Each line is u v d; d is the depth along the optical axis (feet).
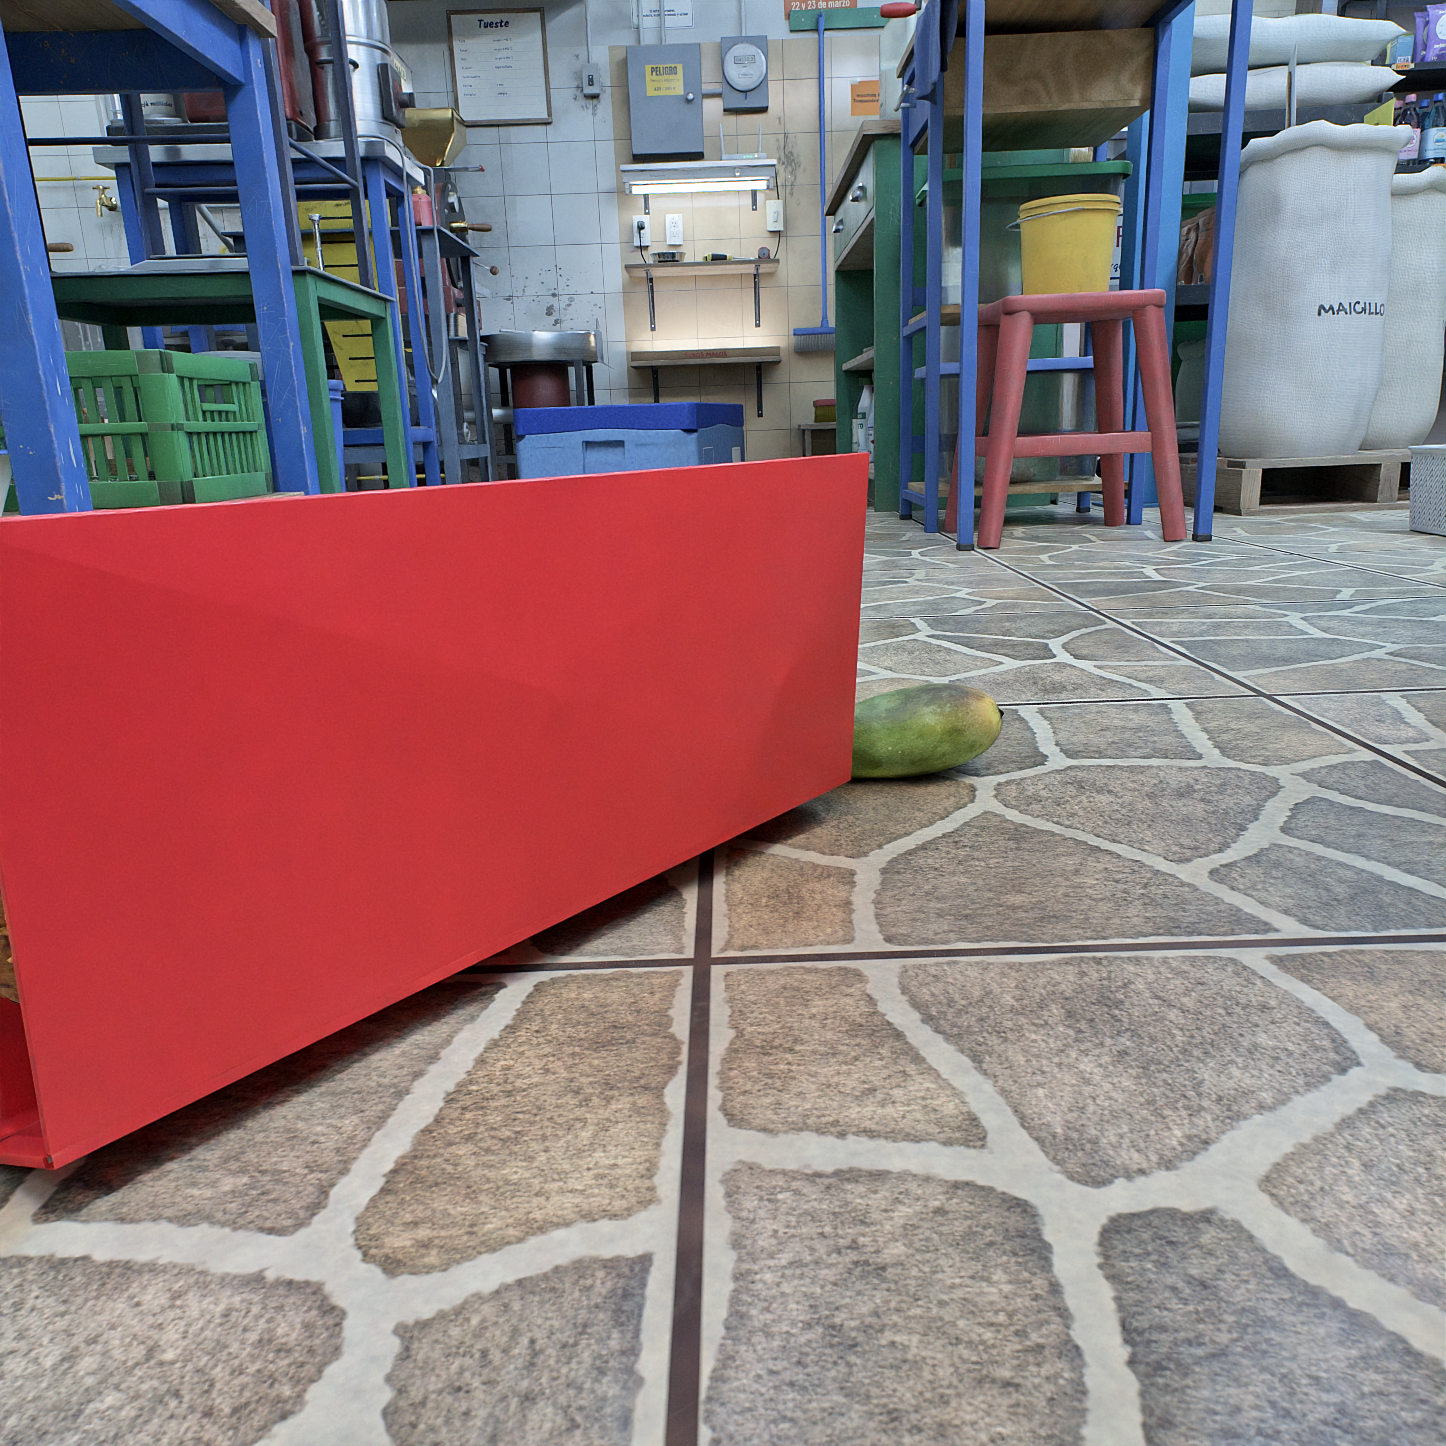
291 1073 1.435
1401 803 2.245
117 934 1.146
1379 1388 0.927
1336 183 7.670
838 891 1.921
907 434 8.736
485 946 1.555
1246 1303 1.016
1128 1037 1.444
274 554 1.198
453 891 1.489
